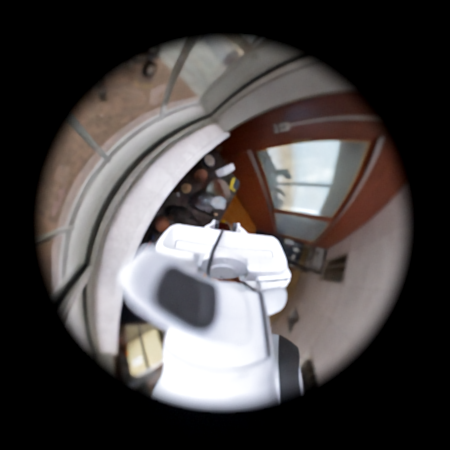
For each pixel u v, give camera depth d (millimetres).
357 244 457
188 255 81
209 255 85
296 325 974
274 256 106
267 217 1952
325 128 204
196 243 113
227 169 502
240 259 88
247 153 828
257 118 431
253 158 897
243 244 121
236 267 95
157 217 337
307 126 282
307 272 2169
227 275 104
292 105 213
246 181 1287
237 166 1092
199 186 490
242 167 1068
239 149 827
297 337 626
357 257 401
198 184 482
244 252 112
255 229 3110
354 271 377
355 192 324
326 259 1309
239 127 576
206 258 89
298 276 3175
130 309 252
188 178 430
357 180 264
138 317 244
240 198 1838
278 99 105
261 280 88
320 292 964
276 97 102
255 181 1189
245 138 667
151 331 240
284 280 85
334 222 791
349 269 483
